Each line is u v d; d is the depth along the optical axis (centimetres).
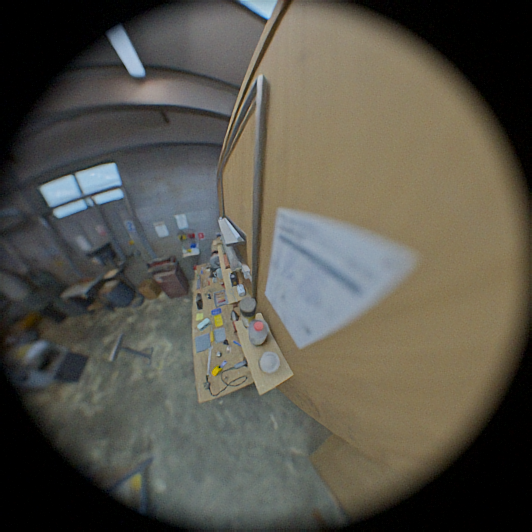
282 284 24.2
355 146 5.3
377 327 7.0
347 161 6.6
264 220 26.3
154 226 146.2
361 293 8.6
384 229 5.9
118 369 62.8
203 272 154.2
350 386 9.0
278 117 10.7
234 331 81.3
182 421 46.9
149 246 148.5
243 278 75.0
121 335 66.4
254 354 34.0
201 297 113.1
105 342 80.4
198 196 157.4
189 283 241.0
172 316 161.3
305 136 8.9
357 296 9.0
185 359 108.1
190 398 69.8
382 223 5.9
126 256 140.2
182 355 111.6
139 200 110.8
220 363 61.9
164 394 64.3
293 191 14.6
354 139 5.0
